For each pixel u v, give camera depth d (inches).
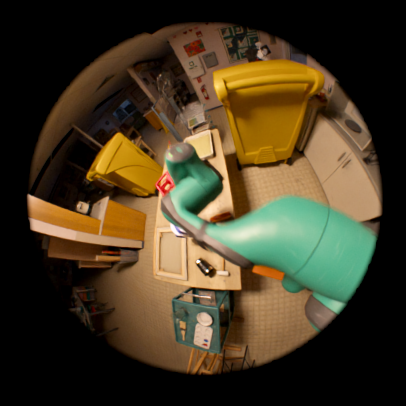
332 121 21.82
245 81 18.60
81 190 184.34
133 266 69.59
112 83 61.53
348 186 22.43
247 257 4.54
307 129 36.41
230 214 27.36
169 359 28.84
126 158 53.68
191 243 29.22
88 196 213.59
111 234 51.84
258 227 4.61
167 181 32.41
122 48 20.90
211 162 37.38
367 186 13.84
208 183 9.87
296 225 3.56
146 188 69.75
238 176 64.66
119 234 57.01
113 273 75.87
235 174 65.95
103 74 33.03
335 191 30.25
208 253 26.47
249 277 42.44
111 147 43.73
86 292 64.22
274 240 3.93
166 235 33.16
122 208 63.39
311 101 26.03
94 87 38.71
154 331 42.34
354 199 20.03
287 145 41.50
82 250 48.00
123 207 64.28
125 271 70.92
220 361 21.89
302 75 12.48
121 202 108.78
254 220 4.95
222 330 33.99
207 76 73.47
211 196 10.25
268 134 38.26
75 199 198.80
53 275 89.72
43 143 23.77
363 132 13.90
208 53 50.67
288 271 3.59
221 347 15.03
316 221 3.09
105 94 74.08
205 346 15.30
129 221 66.65
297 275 3.20
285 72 15.21
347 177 22.27
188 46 44.65
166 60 101.14
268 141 41.77
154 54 60.55
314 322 2.41
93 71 21.86
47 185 65.03
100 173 40.31
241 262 4.62
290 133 35.05
